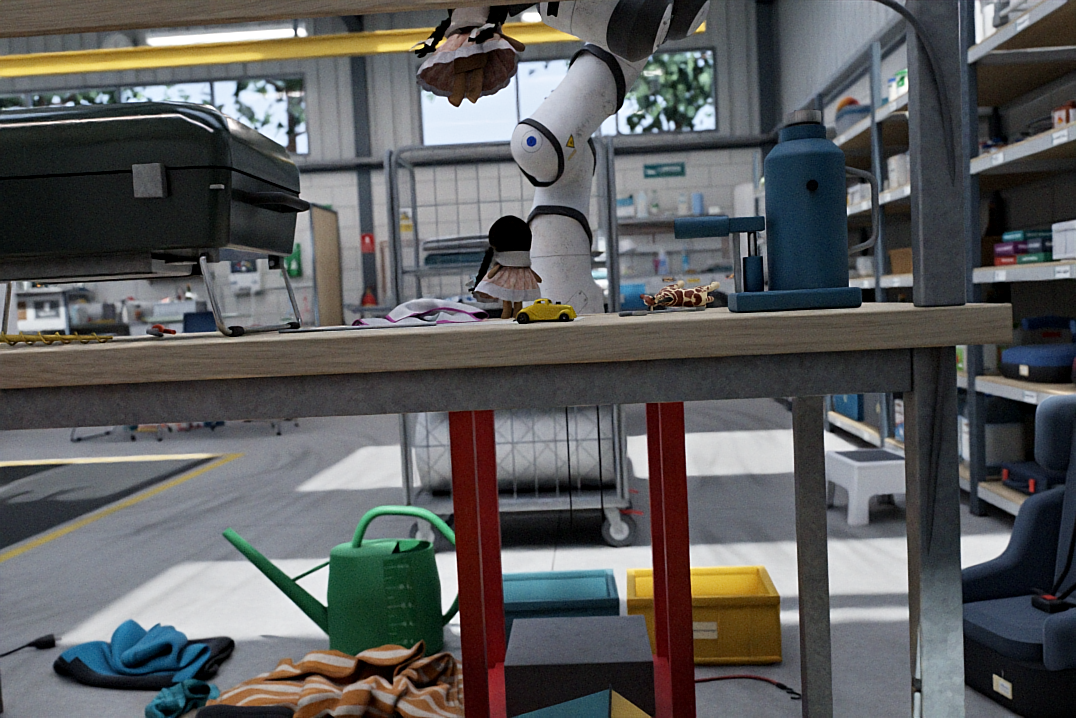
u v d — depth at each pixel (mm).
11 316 9024
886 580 3021
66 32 958
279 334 1138
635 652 1797
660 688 1887
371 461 5924
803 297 1056
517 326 951
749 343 923
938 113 903
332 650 2342
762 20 10511
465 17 1047
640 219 10416
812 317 918
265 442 7062
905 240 6473
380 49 8470
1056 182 4278
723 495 4416
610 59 1726
